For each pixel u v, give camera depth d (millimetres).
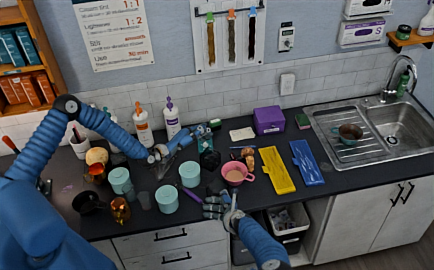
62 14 1530
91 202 1726
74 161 1928
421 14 1884
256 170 1827
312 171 1803
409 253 2416
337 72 2038
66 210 1703
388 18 1862
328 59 1962
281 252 963
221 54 1801
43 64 1523
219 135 2020
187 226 1696
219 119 2017
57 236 912
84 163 1915
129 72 1790
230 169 1811
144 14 1597
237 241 2044
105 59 1710
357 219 1981
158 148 1635
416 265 2353
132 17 1596
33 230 850
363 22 1792
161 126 2060
